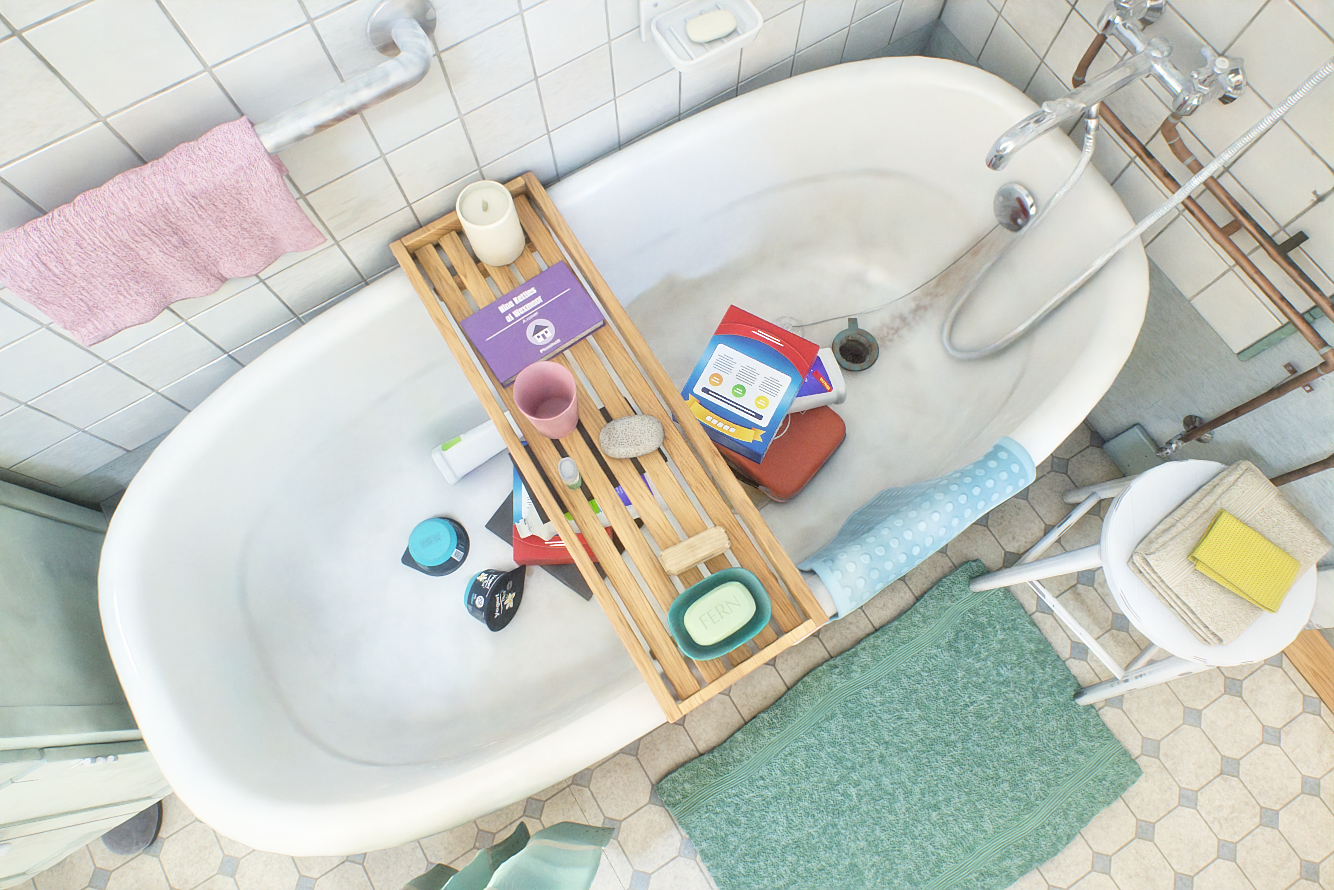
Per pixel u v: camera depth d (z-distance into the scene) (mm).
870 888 1480
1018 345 1406
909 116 1354
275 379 1161
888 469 1521
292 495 1334
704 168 1326
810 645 1608
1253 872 1492
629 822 1519
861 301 1625
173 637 1101
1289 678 1588
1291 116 1035
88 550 1257
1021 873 1481
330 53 874
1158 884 1487
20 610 1040
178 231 862
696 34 1072
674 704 992
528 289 1149
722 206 1435
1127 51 1192
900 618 1609
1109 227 1219
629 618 1456
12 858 1259
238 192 859
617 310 1140
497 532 1491
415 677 1420
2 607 1013
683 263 1523
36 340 981
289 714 1204
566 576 1468
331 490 1405
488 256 1158
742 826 1510
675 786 1524
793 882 1482
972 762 1538
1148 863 1497
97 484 1306
